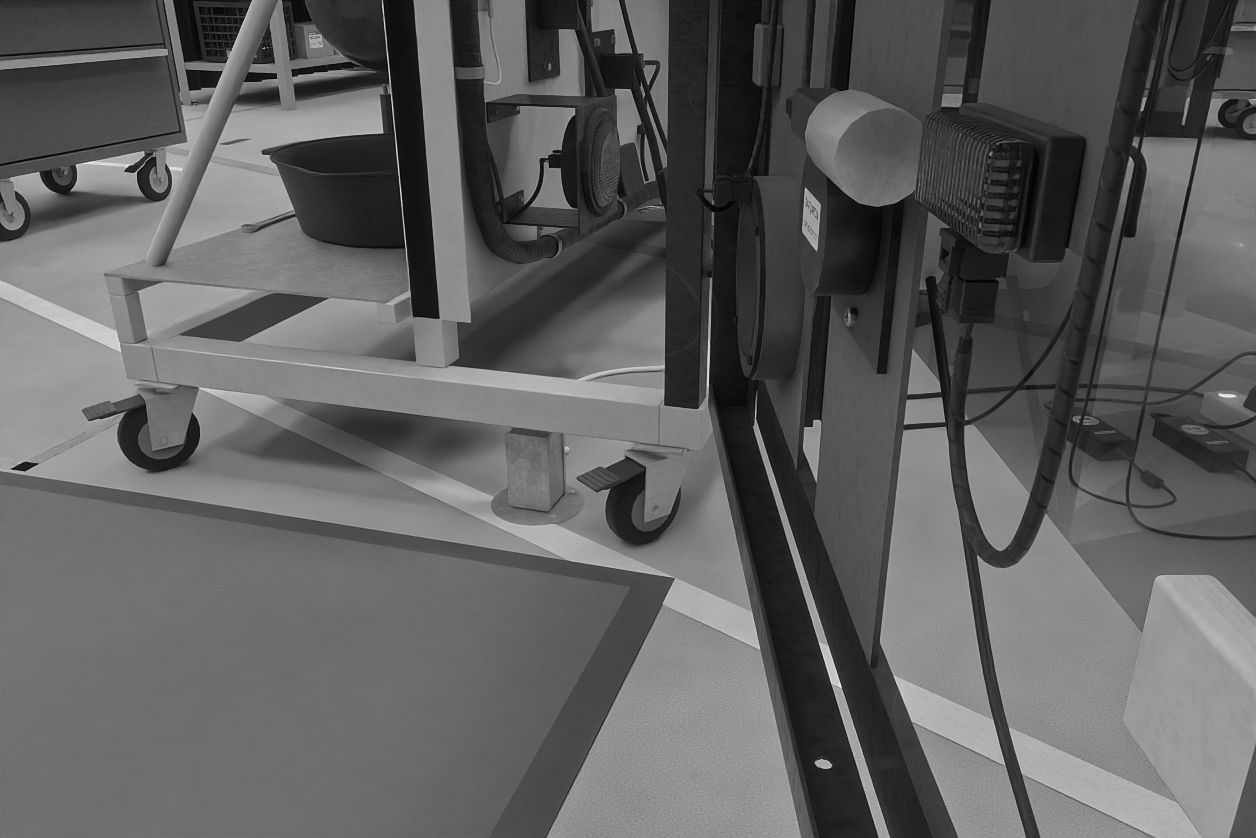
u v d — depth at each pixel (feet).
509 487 4.226
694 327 3.630
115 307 4.360
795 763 1.918
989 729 3.033
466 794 2.767
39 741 2.973
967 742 2.981
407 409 4.125
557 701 3.114
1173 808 2.757
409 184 3.877
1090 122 1.033
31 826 2.678
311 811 2.712
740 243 3.008
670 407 3.779
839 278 1.835
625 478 3.804
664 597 3.663
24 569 3.818
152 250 4.376
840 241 1.781
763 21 2.938
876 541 1.890
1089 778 2.854
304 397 4.253
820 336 3.163
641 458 3.876
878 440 1.870
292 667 3.271
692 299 3.592
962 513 1.261
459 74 3.865
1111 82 0.991
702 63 3.279
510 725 3.019
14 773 2.858
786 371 2.766
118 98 9.227
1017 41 1.220
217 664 3.291
